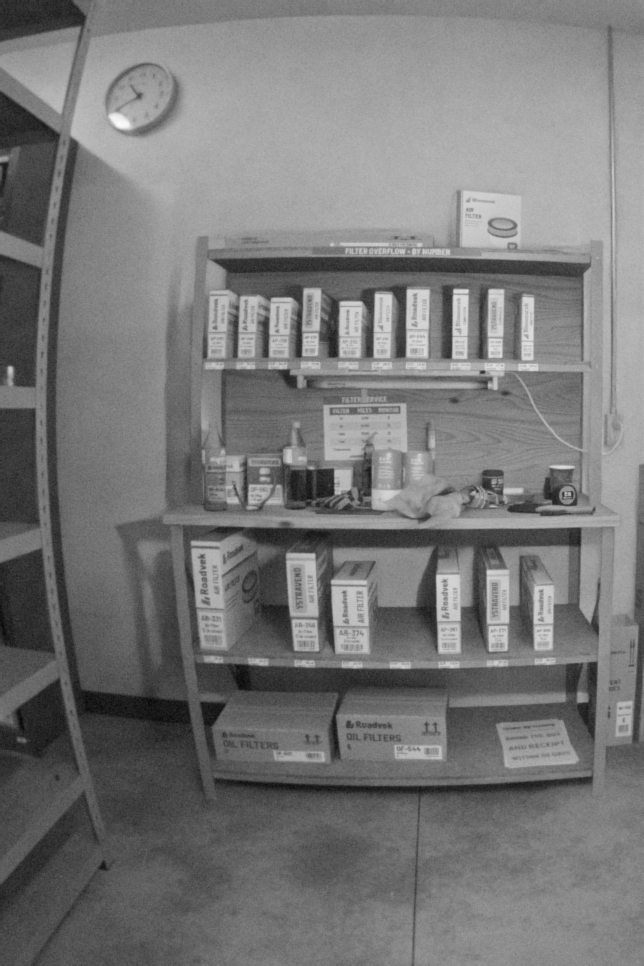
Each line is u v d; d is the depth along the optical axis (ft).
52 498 5.889
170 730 6.093
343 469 6.113
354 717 5.446
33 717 5.036
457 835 4.843
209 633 5.006
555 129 6.764
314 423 6.457
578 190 6.825
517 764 5.533
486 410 6.725
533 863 4.484
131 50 5.953
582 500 6.272
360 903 3.859
